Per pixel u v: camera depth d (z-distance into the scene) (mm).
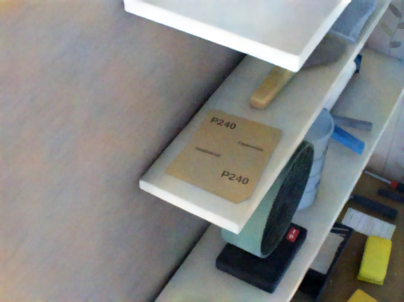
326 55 1111
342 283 1680
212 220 898
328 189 1365
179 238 1180
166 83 899
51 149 706
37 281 780
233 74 1087
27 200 699
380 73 1627
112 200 885
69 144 736
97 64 726
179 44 889
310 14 694
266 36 665
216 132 988
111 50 741
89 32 687
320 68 1102
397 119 1807
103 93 761
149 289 1141
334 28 1165
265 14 692
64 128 714
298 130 1000
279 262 1204
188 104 992
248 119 1014
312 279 1685
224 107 1032
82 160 775
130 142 870
